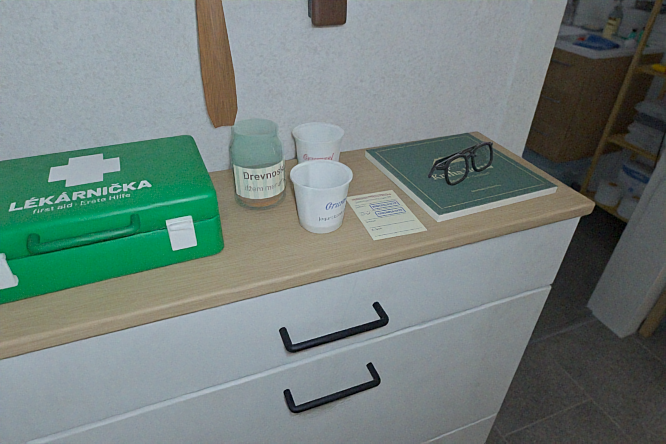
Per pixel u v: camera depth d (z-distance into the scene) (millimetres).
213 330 495
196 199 457
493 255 614
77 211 425
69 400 473
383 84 718
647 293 1547
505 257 628
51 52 528
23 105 548
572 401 1453
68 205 433
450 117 806
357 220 572
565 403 1447
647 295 1555
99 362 460
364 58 681
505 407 1431
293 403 588
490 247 601
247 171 548
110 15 530
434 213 574
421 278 583
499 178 650
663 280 1535
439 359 716
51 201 439
